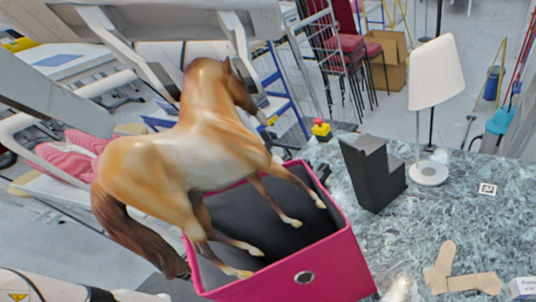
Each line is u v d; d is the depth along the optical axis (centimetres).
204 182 16.6
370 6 342.1
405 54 263.8
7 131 53.9
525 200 74.6
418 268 61.1
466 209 72.6
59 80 120.7
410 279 59.3
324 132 88.9
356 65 208.7
